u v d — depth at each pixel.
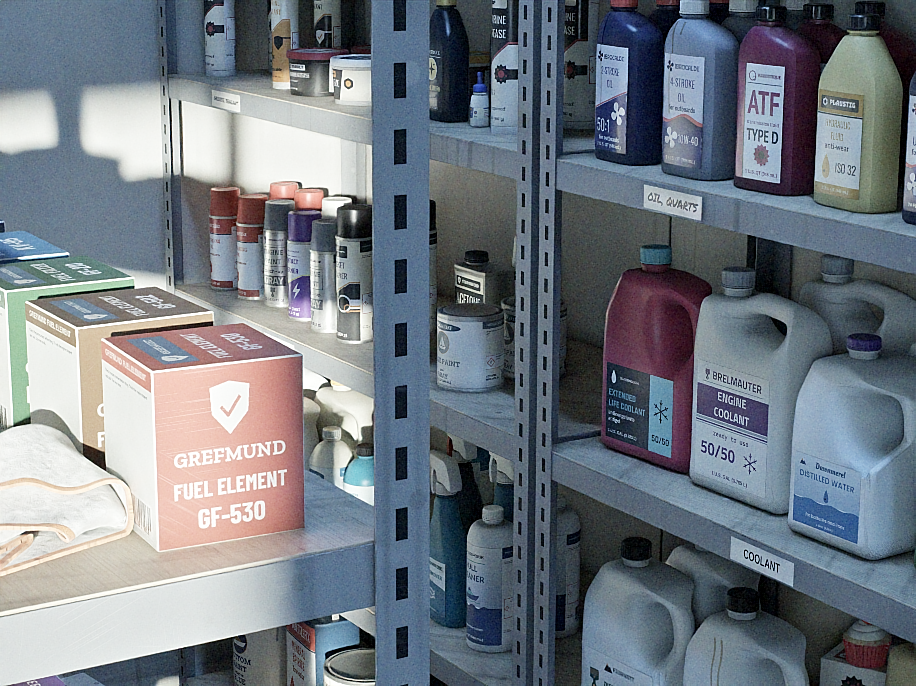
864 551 2.390
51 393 1.298
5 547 1.149
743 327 2.603
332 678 3.708
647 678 2.804
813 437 2.437
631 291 2.772
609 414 2.840
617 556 3.513
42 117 3.829
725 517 2.562
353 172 4.151
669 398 2.730
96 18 3.846
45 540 1.175
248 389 1.167
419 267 1.160
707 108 2.539
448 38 3.114
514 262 3.404
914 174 2.232
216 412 1.160
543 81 2.750
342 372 3.376
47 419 1.311
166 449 1.150
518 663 2.994
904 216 2.257
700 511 2.586
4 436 1.217
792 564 2.416
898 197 2.438
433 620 3.351
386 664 1.204
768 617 2.669
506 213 3.687
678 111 2.578
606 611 2.867
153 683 4.209
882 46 2.305
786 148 2.430
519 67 2.797
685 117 2.568
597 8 3.044
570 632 3.285
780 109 2.423
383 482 1.177
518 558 2.958
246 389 1.166
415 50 1.129
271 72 3.921
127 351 1.183
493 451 2.987
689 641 2.797
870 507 2.375
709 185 2.527
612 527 3.515
